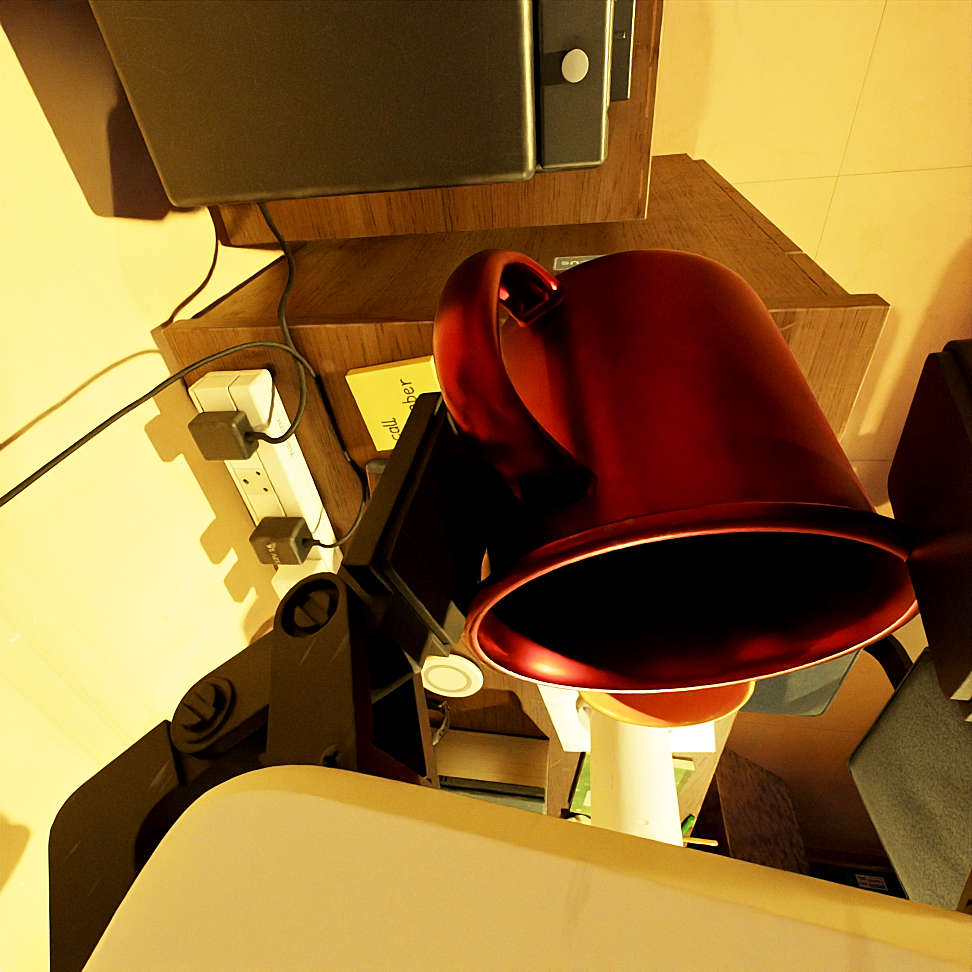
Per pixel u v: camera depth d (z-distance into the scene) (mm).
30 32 355
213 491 542
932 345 1094
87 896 69
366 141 332
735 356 101
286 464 479
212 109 334
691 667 142
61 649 383
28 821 362
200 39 313
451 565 97
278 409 469
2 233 340
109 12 311
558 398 106
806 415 98
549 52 303
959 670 66
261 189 359
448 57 301
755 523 75
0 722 343
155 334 464
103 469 415
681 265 119
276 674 73
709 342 103
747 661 135
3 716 345
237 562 583
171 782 76
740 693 439
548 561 84
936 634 72
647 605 153
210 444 441
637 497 85
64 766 387
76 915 68
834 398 402
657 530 77
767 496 81
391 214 501
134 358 443
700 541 156
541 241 593
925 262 1005
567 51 302
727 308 111
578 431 98
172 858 54
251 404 440
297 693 70
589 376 104
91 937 65
